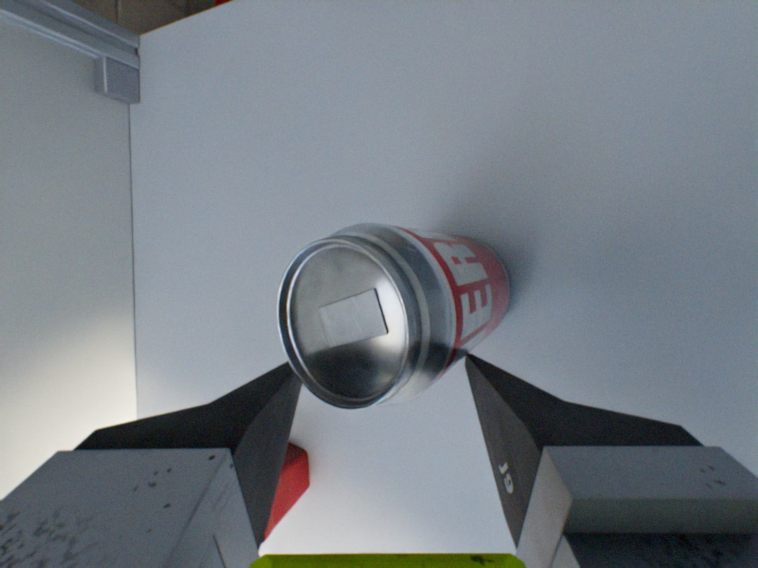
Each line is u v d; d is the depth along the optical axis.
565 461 0.062
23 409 0.424
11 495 0.057
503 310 0.157
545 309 0.171
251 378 0.338
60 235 0.408
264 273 0.306
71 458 0.064
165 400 0.471
